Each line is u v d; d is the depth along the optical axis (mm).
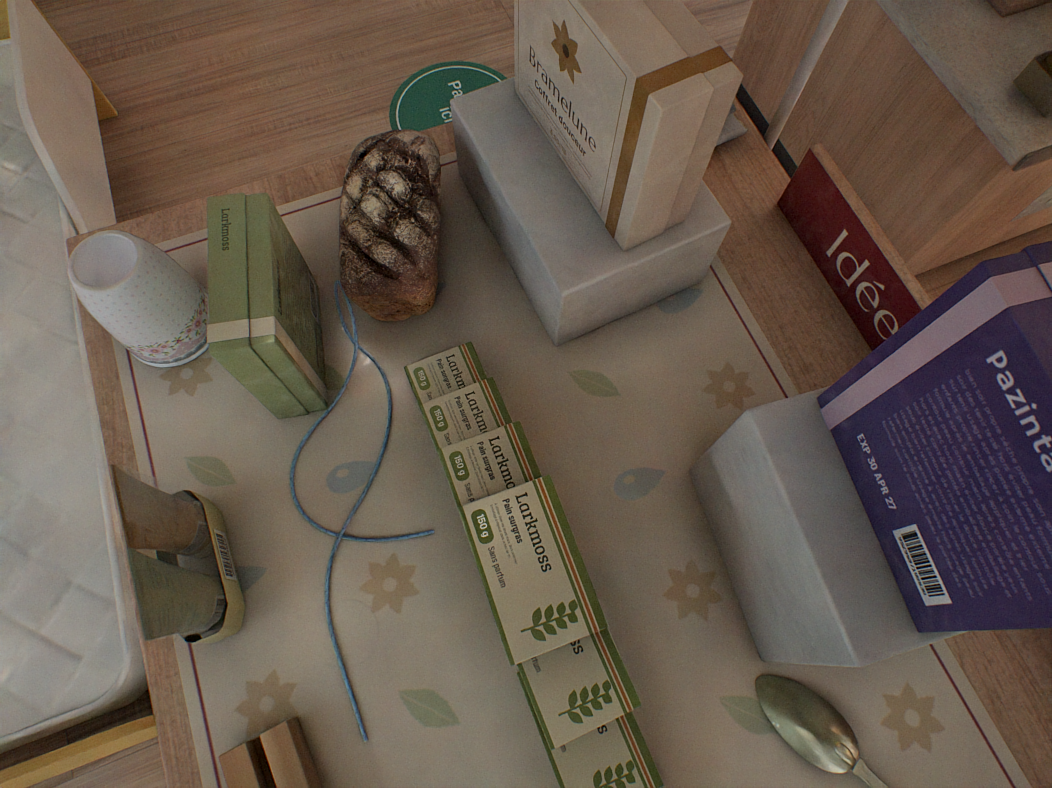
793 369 619
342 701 511
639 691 517
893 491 375
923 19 1144
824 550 401
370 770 494
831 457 422
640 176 461
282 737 477
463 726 506
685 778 496
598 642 429
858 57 1286
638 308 632
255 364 486
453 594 541
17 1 1322
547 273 541
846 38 1297
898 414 356
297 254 572
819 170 606
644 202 489
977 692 521
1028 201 1306
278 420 591
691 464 583
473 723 507
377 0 1853
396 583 543
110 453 578
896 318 580
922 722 513
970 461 312
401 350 618
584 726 411
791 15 1415
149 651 522
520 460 472
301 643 525
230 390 601
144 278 522
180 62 1758
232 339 461
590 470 580
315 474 574
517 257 610
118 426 587
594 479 577
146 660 519
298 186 683
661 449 588
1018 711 517
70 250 651
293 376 519
